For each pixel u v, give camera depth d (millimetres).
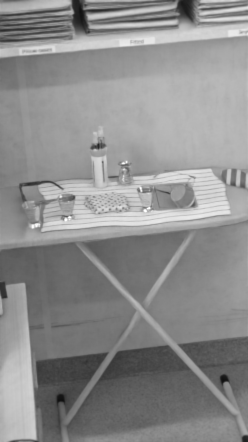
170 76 3203
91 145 3107
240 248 3531
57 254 3447
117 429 3436
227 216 2918
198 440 3365
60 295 3524
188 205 2943
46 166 3290
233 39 3173
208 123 3295
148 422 3461
